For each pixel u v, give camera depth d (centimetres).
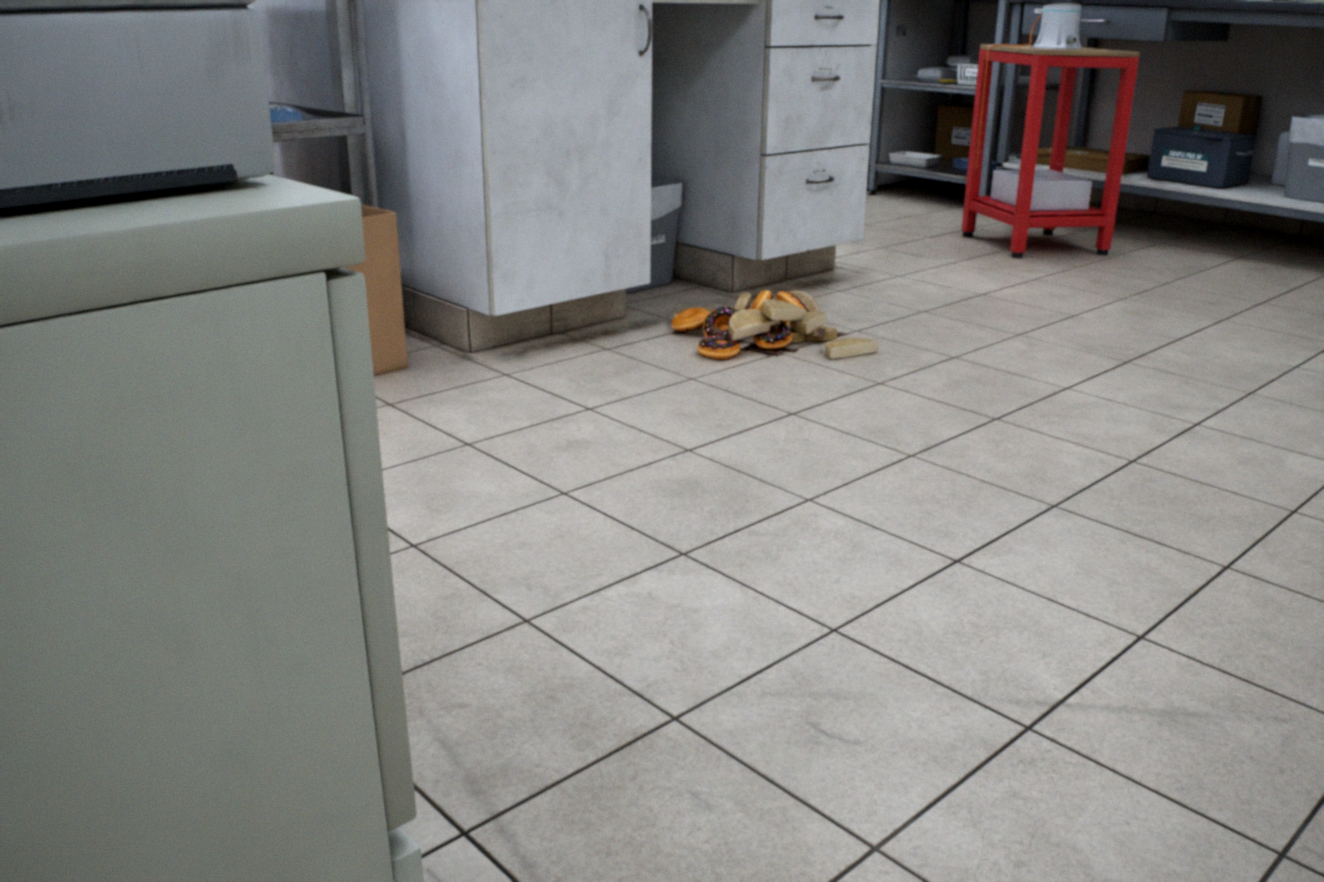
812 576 164.5
